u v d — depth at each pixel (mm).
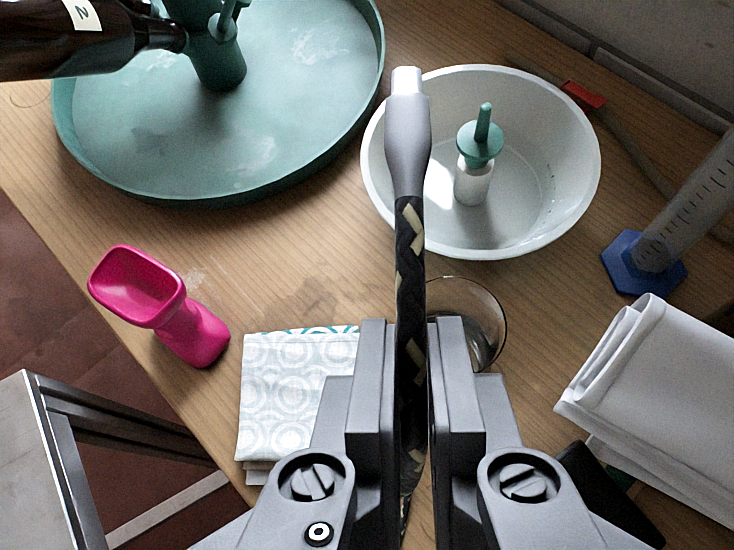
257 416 477
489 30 655
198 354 497
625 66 625
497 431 88
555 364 488
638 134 577
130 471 1364
